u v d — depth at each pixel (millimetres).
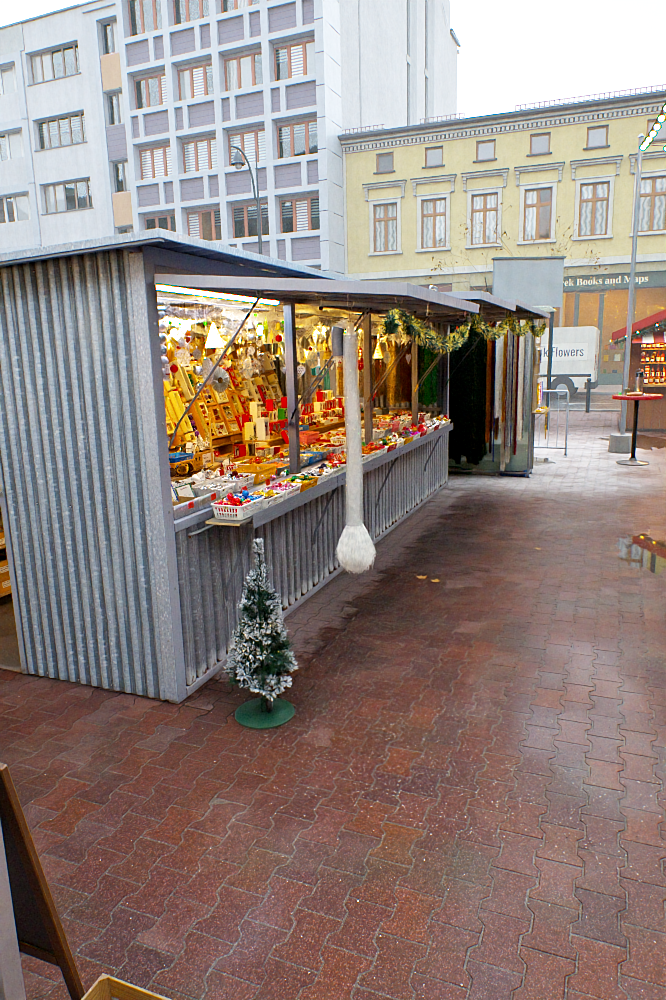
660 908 2202
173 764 3050
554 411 19773
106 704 3594
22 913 1830
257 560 3282
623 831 2557
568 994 1917
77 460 3518
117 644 3668
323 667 3957
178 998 1933
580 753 3056
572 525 6993
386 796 2793
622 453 11623
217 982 1981
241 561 4132
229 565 3988
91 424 3419
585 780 2863
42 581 3770
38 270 3350
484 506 7941
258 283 2934
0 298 3490
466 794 2791
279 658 3439
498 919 2175
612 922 2153
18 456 3656
